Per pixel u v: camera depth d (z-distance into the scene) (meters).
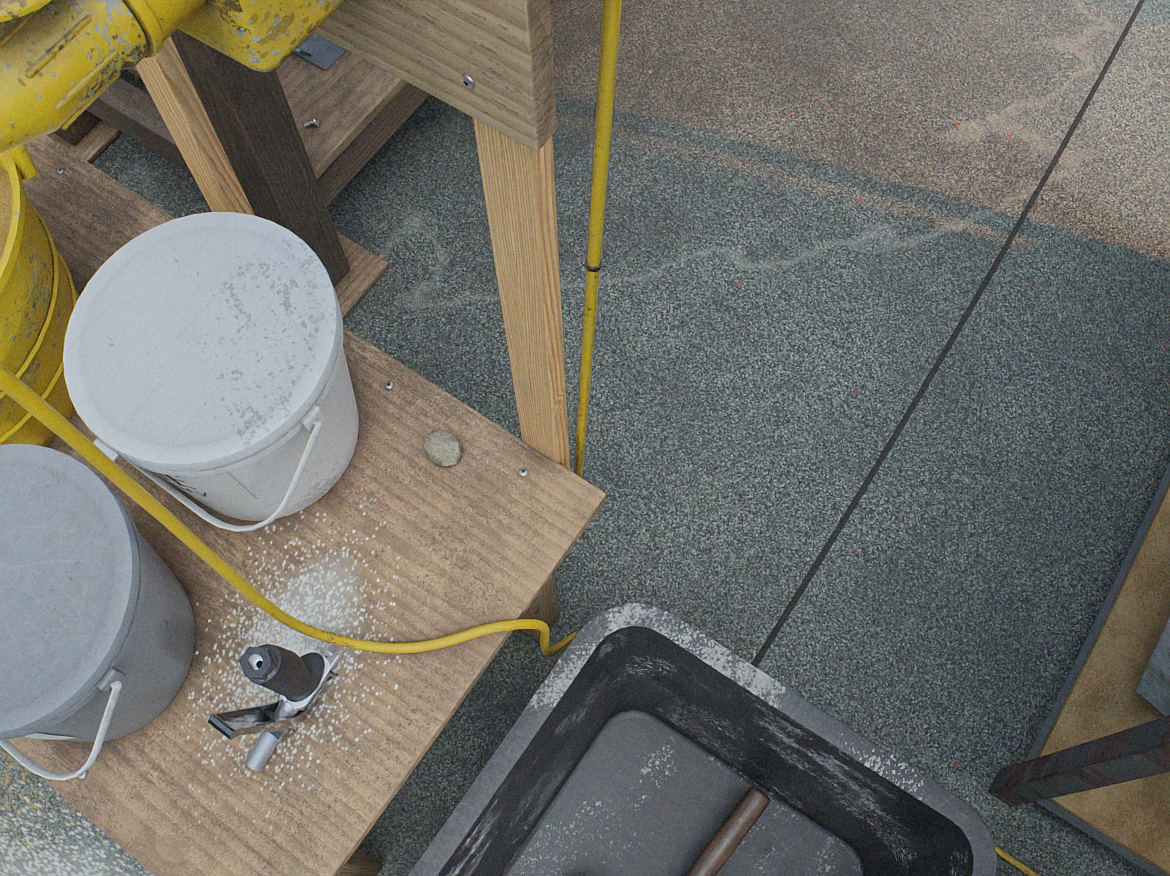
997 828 1.313
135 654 0.809
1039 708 1.369
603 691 1.252
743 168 1.688
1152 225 1.646
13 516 0.791
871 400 1.538
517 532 0.996
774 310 1.593
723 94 1.744
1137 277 1.610
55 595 0.767
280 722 0.878
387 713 0.935
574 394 1.544
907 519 1.468
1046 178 1.680
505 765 1.062
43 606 0.764
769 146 1.704
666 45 1.784
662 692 1.268
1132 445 1.506
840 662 1.396
